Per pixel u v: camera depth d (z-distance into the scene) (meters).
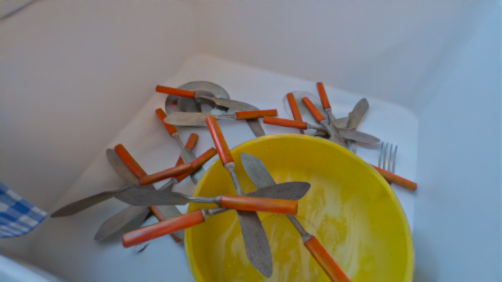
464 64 0.365
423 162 0.393
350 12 0.408
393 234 0.272
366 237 0.307
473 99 0.312
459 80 0.364
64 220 0.356
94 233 0.347
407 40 0.407
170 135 0.430
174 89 0.479
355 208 0.324
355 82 0.490
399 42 0.413
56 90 0.318
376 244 0.292
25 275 0.110
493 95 0.275
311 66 0.499
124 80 0.415
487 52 0.315
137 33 0.410
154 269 0.323
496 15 0.322
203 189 0.286
